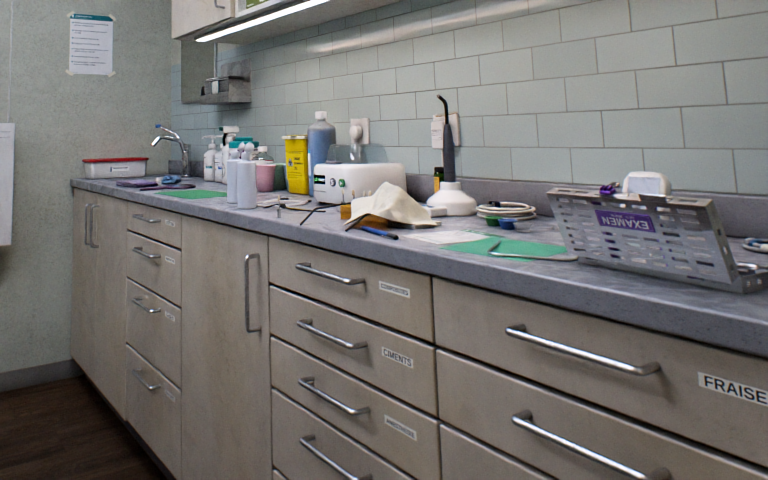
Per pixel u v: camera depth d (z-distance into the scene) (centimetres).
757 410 60.0
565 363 77.1
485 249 97.3
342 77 200.5
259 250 142.5
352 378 112.5
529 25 141.6
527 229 116.4
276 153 233.1
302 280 127.1
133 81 317.3
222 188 222.0
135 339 210.5
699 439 64.1
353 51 196.3
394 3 180.9
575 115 130.9
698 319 63.7
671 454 66.3
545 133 136.7
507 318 84.6
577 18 131.5
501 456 84.6
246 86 251.1
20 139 286.8
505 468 83.8
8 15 290.6
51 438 227.5
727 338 61.5
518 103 143.1
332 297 118.2
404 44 176.5
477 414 88.1
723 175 107.0
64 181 294.4
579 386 75.4
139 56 320.5
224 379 154.1
